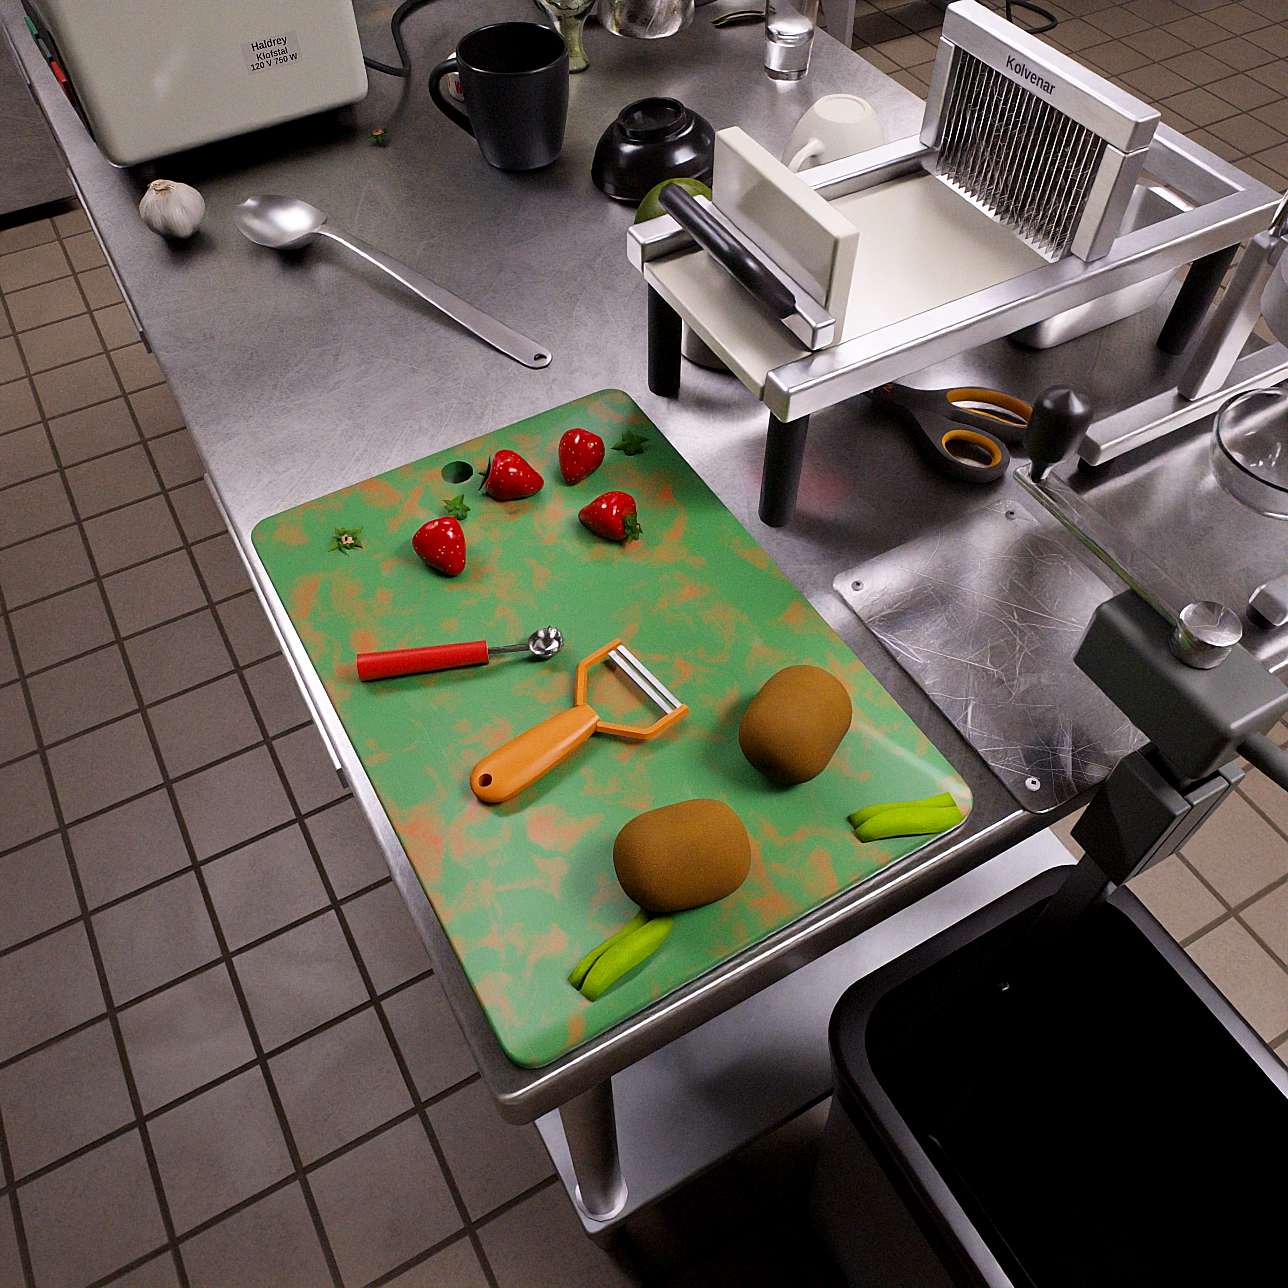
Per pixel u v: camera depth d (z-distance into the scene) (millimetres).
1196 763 531
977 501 728
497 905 546
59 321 2306
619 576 675
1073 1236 1122
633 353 822
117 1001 1439
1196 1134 876
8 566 1894
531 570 678
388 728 609
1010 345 826
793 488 690
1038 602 671
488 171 975
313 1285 1243
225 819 1599
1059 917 722
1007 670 641
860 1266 1109
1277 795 1613
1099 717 621
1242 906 1512
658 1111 1116
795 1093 1126
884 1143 760
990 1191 1258
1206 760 525
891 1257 961
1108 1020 925
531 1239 1270
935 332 637
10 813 1606
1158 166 774
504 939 536
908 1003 880
